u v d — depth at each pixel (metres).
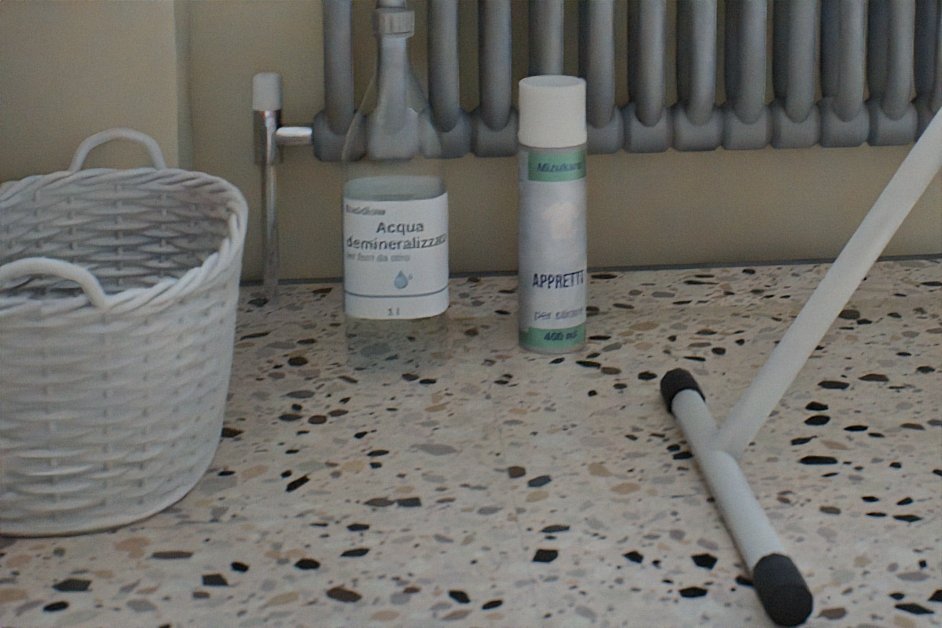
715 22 1.584
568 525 1.143
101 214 1.418
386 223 1.396
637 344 1.495
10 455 1.104
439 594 1.048
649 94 1.579
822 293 1.201
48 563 1.084
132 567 1.080
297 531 1.131
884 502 1.181
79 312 1.083
